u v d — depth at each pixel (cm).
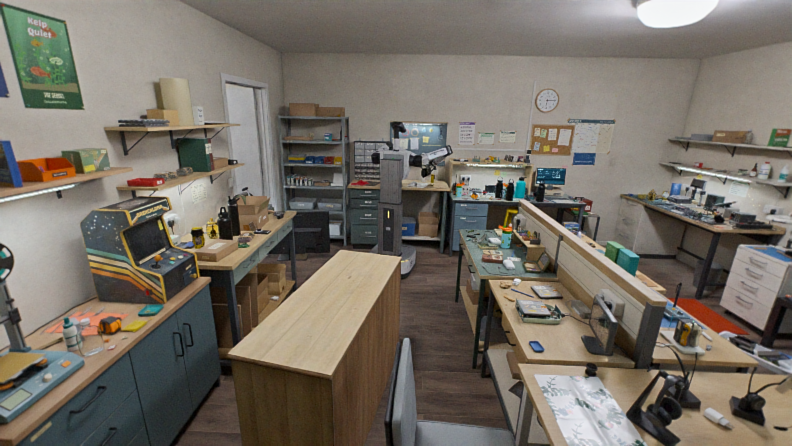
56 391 124.5
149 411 166.0
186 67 265.0
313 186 467.1
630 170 483.3
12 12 147.9
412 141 482.6
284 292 330.4
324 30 335.4
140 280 178.2
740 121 386.3
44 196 163.6
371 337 184.1
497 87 460.1
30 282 158.7
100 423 138.9
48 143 164.7
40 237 162.4
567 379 143.3
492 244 282.4
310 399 138.3
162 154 241.9
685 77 447.5
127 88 210.0
